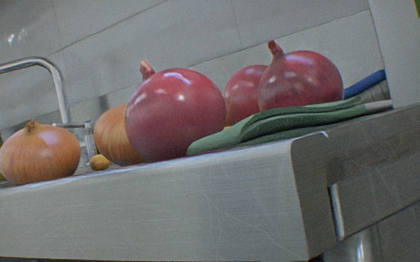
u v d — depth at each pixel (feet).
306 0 3.644
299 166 0.920
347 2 3.426
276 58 1.976
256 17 3.961
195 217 1.086
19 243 1.603
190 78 1.704
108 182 1.264
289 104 1.903
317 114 1.291
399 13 1.616
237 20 4.087
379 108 2.294
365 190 1.010
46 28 5.838
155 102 1.678
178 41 4.541
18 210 1.577
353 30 3.312
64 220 1.415
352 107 1.343
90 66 5.400
